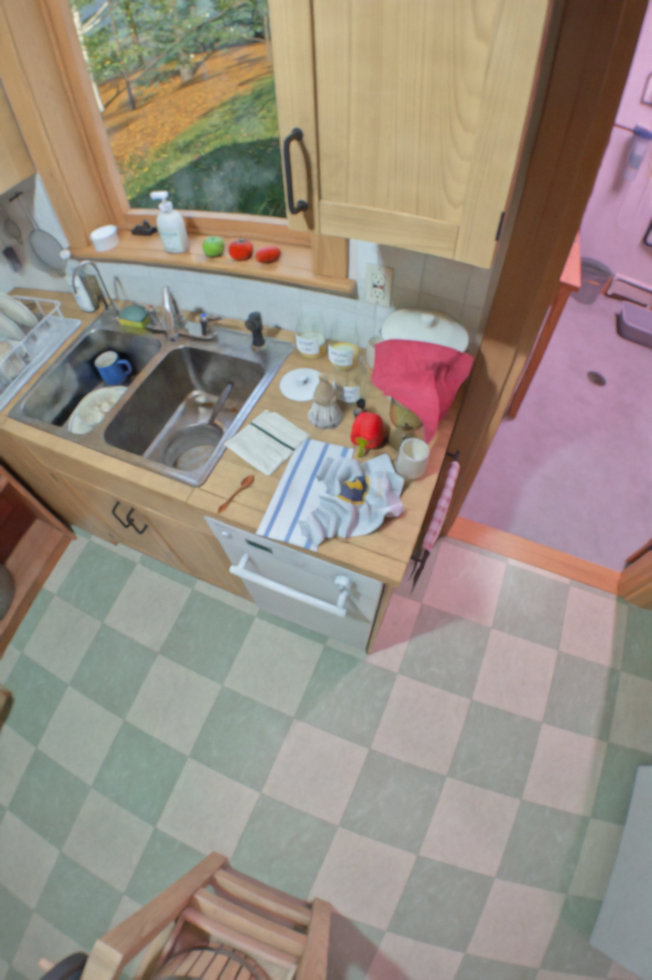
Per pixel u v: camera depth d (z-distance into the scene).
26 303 1.427
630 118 1.787
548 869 1.224
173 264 1.117
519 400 2.104
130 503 1.216
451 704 1.555
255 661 1.657
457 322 0.944
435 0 0.295
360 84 0.407
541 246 0.748
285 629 1.719
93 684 1.606
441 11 0.304
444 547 1.876
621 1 0.334
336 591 1.080
